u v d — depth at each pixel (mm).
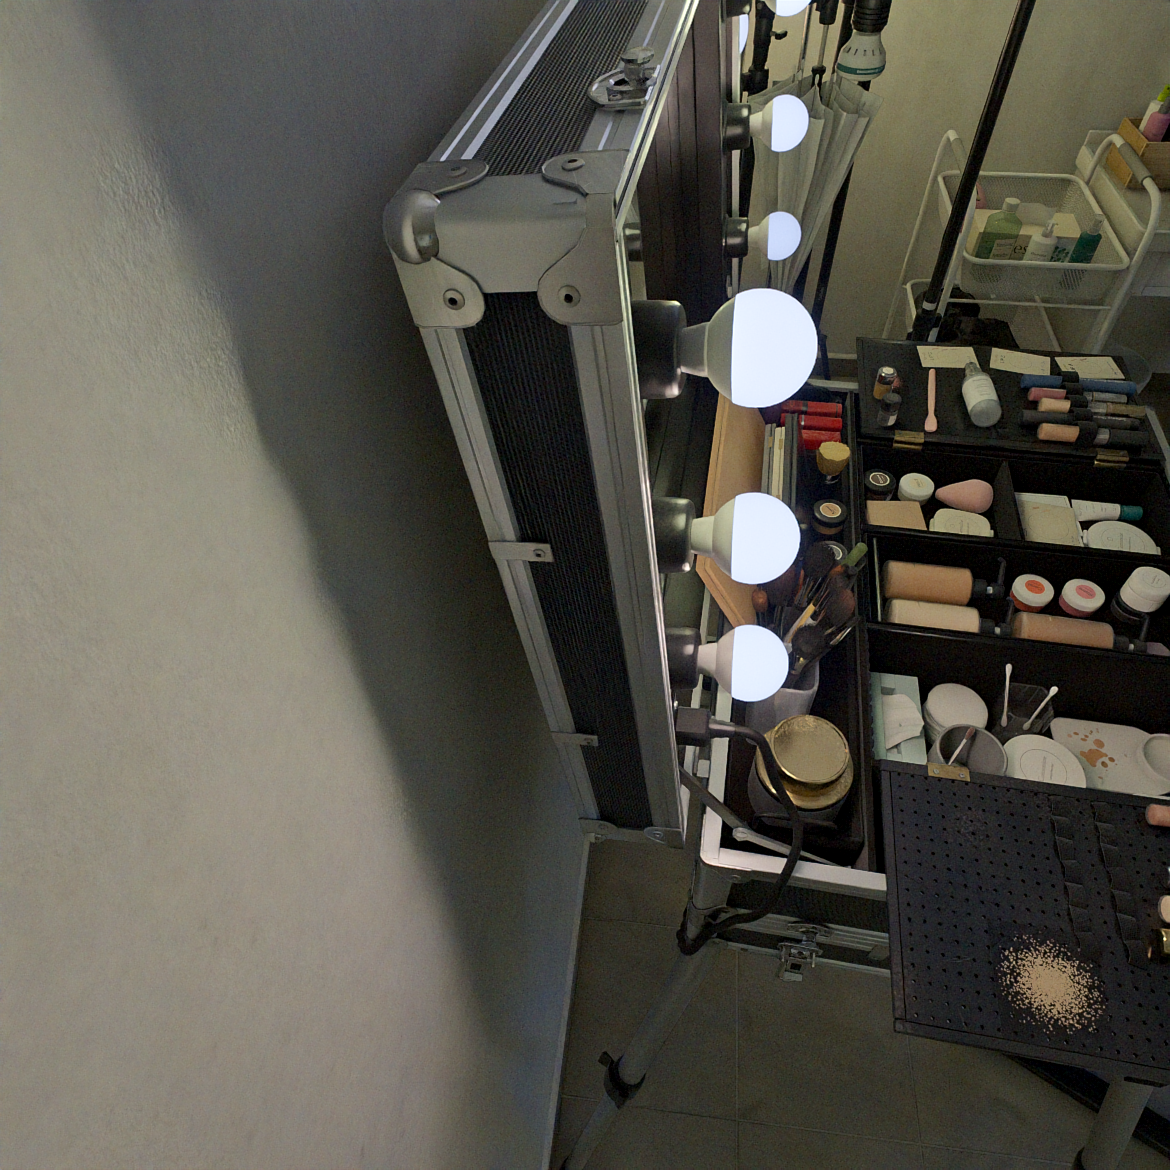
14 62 154
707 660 477
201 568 228
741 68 1814
